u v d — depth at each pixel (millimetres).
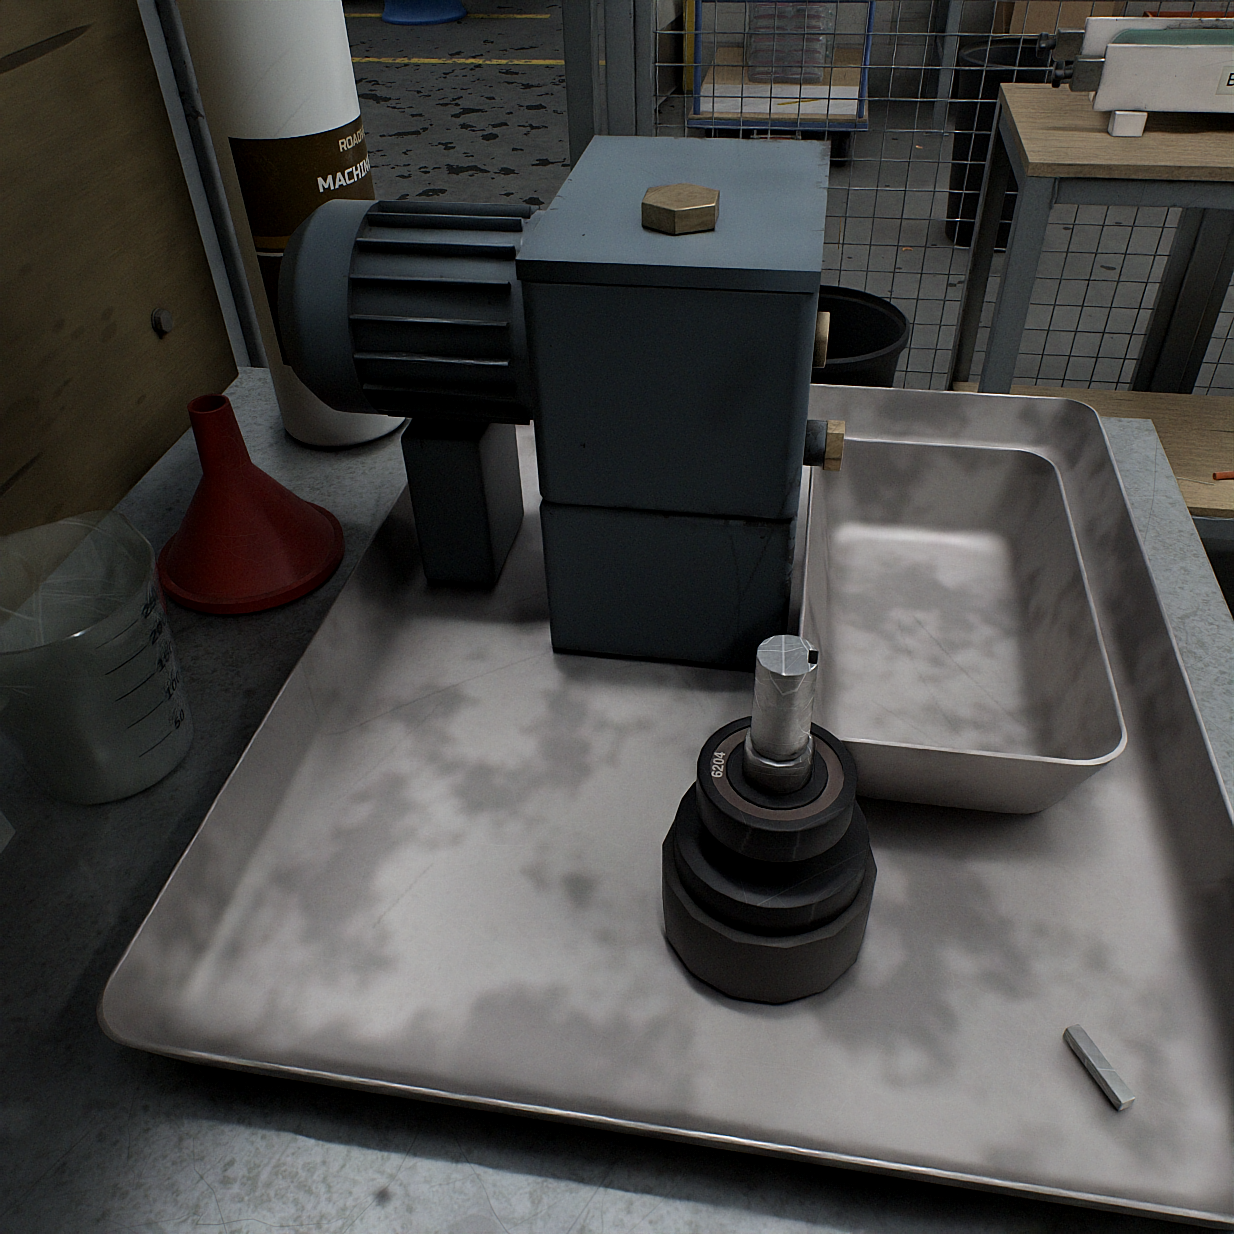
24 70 433
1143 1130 306
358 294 417
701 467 397
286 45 483
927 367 2608
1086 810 395
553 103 4523
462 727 436
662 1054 327
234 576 496
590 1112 311
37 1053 335
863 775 379
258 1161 308
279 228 530
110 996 318
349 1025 337
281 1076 315
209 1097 323
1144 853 380
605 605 447
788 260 351
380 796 409
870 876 336
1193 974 341
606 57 1866
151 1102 322
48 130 449
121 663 378
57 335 466
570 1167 304
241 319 769
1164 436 1851
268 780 398
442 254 414
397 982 348
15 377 443
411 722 439
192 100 676
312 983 349
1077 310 2832
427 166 3914
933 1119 310
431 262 414
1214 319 1979
